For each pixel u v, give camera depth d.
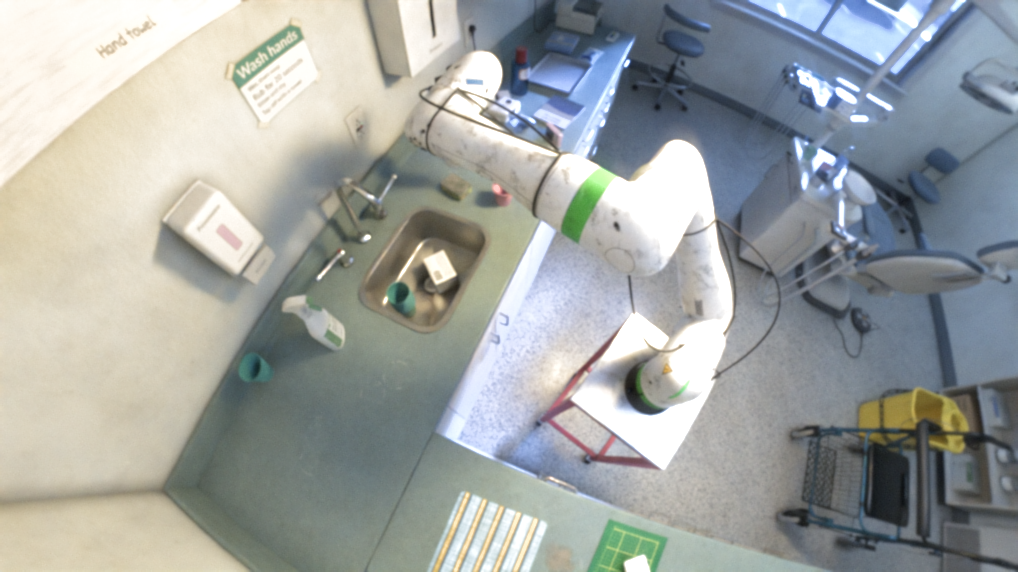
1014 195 1.530
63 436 0.382
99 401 0.440
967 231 1.877
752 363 1.826
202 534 0.574
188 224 0.476
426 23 0.814
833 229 1.156
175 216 0.481
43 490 0.355
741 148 2.667
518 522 0.747
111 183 0.375
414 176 1.183
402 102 1.055
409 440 0.821
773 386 1.767
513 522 0.747
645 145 2.553
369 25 0.749
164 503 0.577
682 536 0.734
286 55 0.581
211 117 0.498
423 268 1.187
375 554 0.692
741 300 2.003
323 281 0.995
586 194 0.475
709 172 2.481
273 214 0.757
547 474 1.557
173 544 0.488
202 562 0.497
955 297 1.876
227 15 0.428
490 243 1.069
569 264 2.048
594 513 0.762
